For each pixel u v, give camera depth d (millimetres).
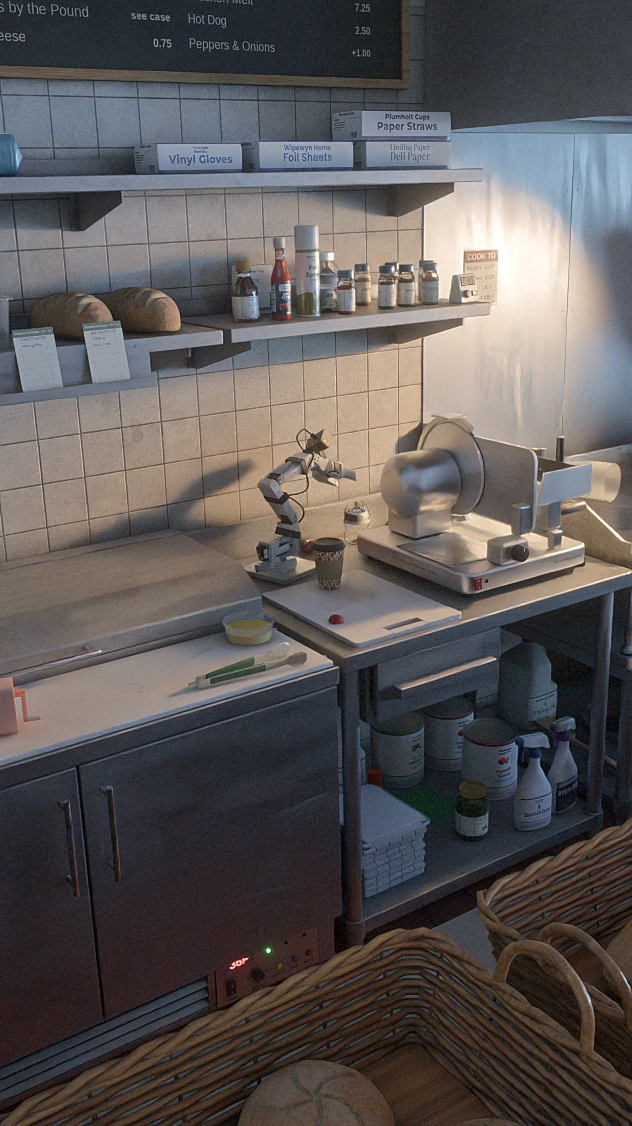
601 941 919
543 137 3283
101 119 2546
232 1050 741
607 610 2869
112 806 2078
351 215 2983
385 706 2480
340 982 785
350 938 2640
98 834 2128
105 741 2081
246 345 2587
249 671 2278
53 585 2504
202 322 2640
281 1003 758
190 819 2242
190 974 2342
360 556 3014
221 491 2968
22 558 2685
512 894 873
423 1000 813
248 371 2924
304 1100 697
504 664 3537
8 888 2047
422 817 2768
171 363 2569
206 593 2530
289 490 3090
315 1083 711
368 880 2710
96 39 2477
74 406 2679
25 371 2244
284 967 2547
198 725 2191
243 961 2471
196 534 2927
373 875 2709
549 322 3480
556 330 3505
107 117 2553
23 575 2576
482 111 2847
